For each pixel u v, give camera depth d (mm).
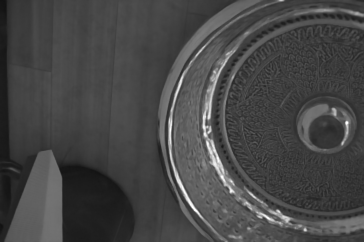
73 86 402
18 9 387
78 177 413
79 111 410
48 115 418
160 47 374
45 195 76
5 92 451
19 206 74
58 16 382
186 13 360
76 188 401
